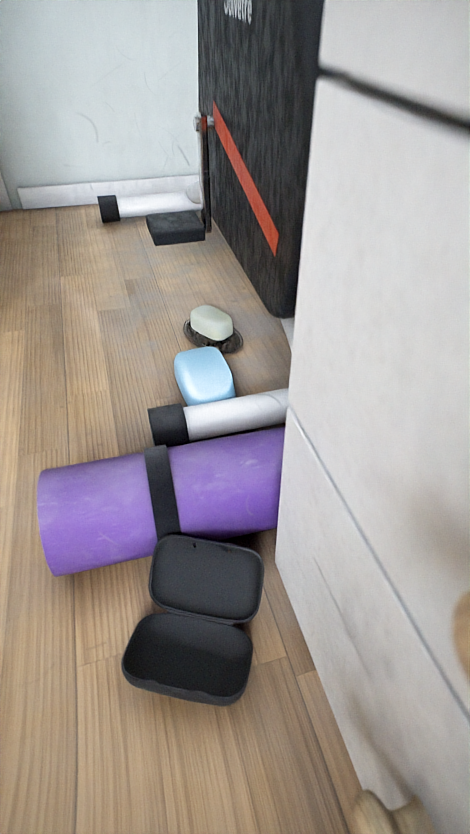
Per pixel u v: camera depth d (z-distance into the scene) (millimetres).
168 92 1276
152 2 1169
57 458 663
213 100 767
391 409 212
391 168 182
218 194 841
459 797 225
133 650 456
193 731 427
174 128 1329
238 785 401
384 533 241
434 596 208
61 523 469
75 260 1116
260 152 608
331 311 251
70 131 1270
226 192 789
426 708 236
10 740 426
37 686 455
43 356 839
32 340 875
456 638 135
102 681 457
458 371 166
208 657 468
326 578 339
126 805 394
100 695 448
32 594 519
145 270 1083
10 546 562
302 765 410
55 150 1286
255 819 387
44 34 1153
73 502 476
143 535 487
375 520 248
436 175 160
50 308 958
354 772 408
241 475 504
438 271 167
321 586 354
